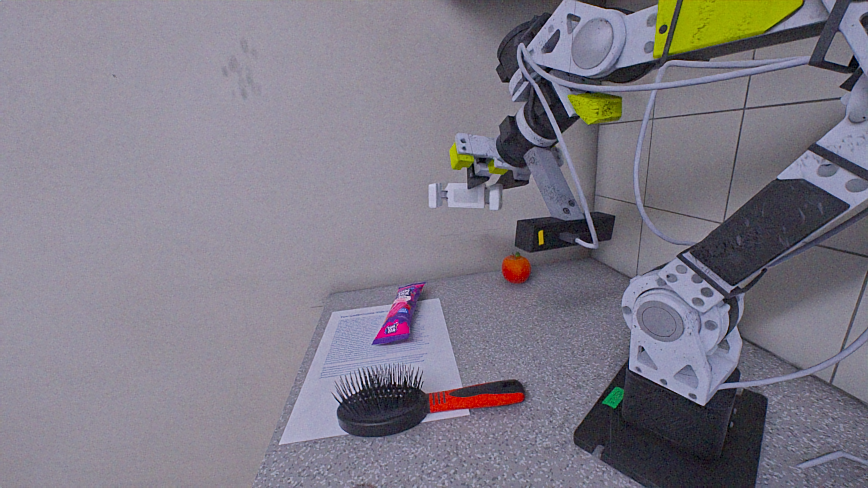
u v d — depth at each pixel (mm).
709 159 460
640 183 595
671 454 290
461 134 404
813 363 368
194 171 610
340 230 682
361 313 614
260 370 749
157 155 594
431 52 609
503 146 404
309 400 407
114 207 609
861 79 171
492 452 318
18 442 716
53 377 685
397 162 658
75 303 648
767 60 189
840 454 272
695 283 252
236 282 682
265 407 779
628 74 288
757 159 399
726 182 441
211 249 656
